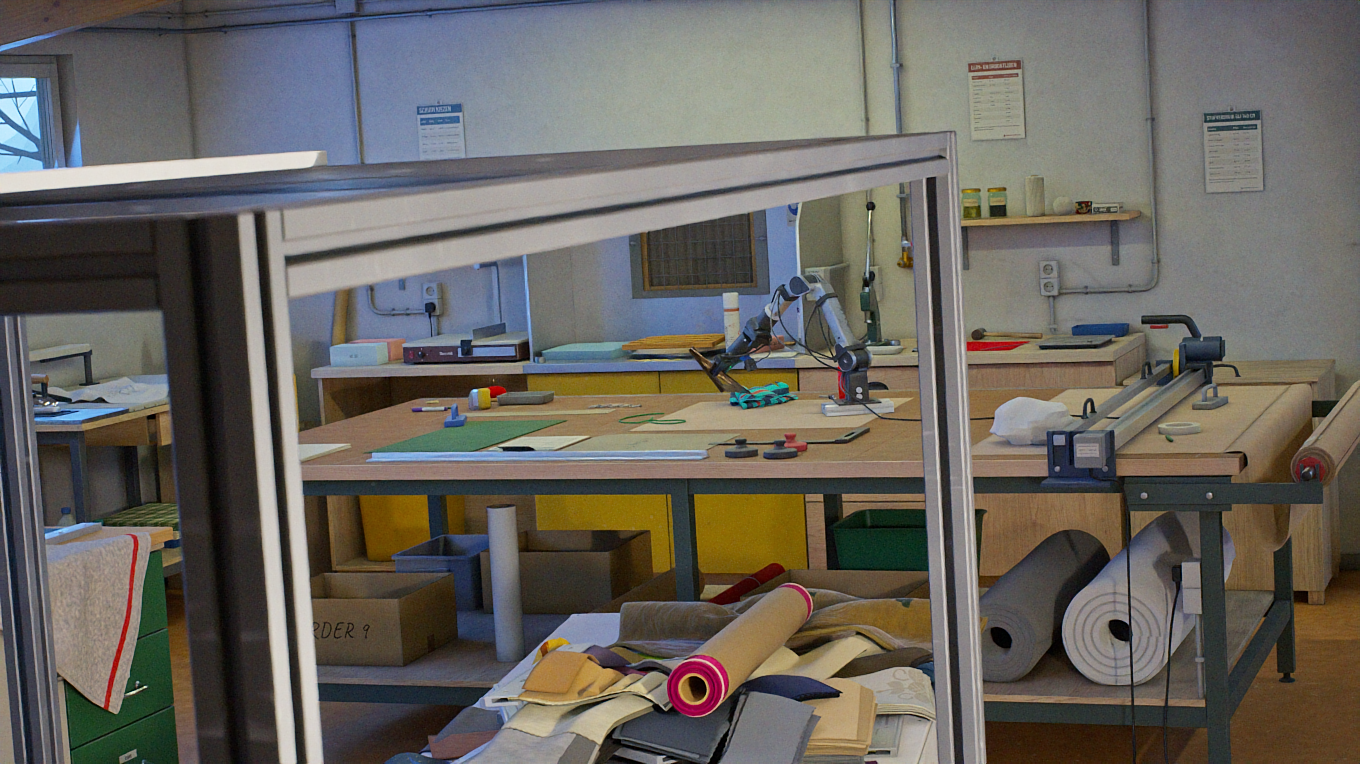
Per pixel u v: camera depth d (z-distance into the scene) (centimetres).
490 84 1025.6
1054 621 676.1
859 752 404.2
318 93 1053.6
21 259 108.5
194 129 1076.5
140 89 1039.7
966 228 962.6
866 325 982.0
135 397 924.4
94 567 573.7
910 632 496.4
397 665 728.2
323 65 1051.2
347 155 1052.4
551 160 249.6
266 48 1059.7
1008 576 693.1
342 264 113.2
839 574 718.7
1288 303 924.3
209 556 106.4
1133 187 939.1
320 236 111.5
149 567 601.2
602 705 402.5
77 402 921.1
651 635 520.4
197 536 106.4
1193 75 926.4
